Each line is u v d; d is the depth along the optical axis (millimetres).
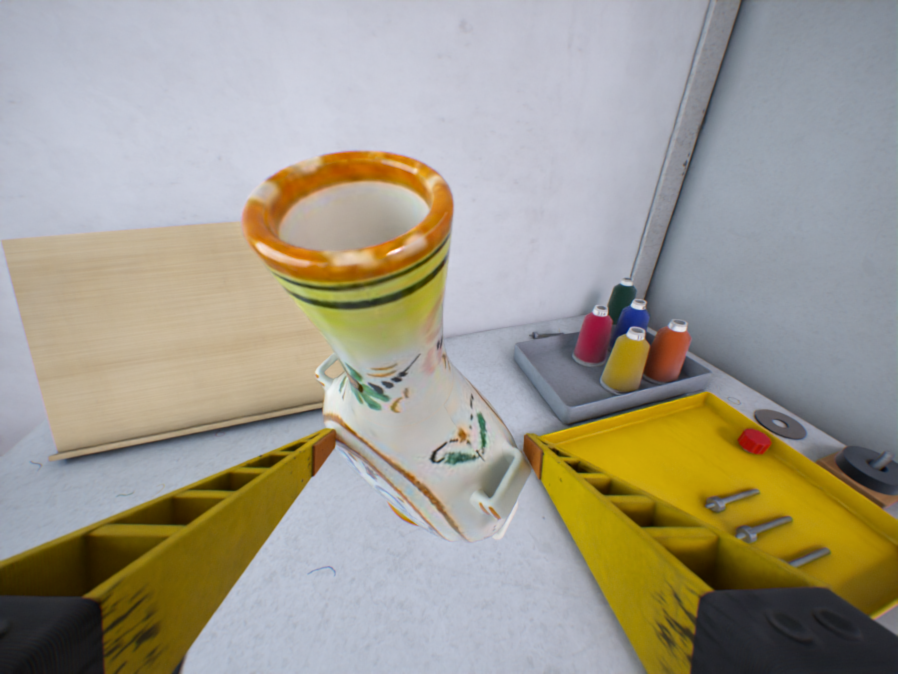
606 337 575
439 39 462
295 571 320
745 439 425
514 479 114
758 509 361
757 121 553
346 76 454
